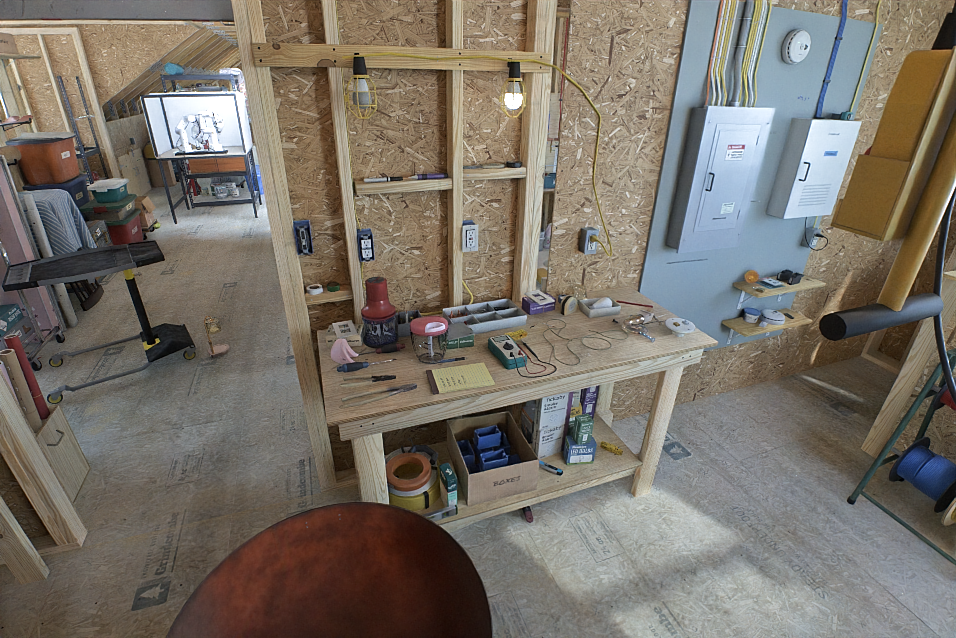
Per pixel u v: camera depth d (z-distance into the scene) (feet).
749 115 6.221
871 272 9.555
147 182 25.841
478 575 4.087
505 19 5.262
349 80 4.600
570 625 5.318
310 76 4.848
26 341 10.600
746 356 9.228
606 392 7.680
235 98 18.645
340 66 4.632
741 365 9.300
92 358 10.199
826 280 9.095
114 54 20.195
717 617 5.396
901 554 6.114
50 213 10.805
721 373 9.174
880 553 6.136
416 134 5.485
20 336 9.792
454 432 6.785
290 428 8.305
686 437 8.276
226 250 16.895
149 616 5.248
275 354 10.537
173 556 5.963
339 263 5.839
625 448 6.986
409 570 4.887
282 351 10.661
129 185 23.094
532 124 5.659
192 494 6.898
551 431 6.604
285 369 10.000
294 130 5.019
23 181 14.158
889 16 6.795
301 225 5.234
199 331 11.422
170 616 5.263
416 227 5.986
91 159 21.574
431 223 6.033
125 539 6.153
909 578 5.791
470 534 6.418
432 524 4.591
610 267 7.008
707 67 6.036
